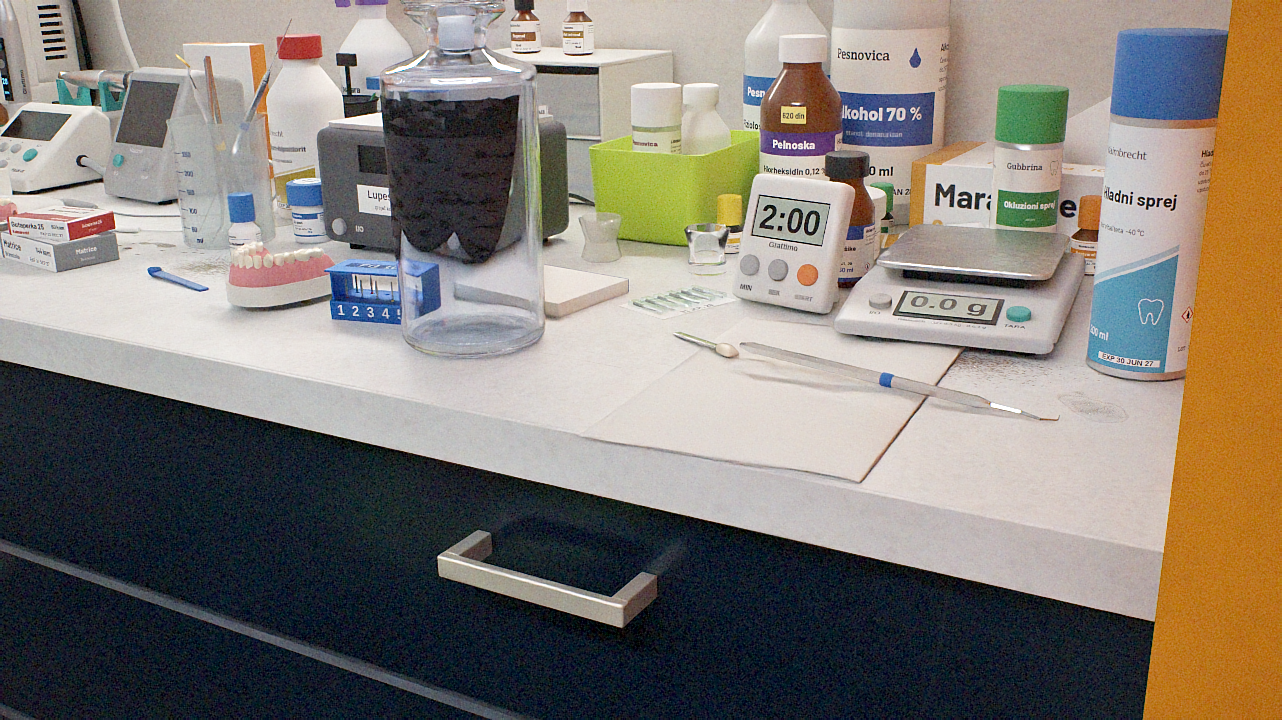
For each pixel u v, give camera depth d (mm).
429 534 673
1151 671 172
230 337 737
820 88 924
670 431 579
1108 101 897
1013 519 489
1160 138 598
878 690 559
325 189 930
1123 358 635
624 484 577
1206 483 161
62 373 772
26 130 1229
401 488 674
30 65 1459
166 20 1480
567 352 698
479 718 693
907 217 985
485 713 692
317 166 1034
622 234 954
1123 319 631
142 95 1148
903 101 955
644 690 628
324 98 1024
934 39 950
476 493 648
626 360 683
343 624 730
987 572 498
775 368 662
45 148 1197
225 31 1438
